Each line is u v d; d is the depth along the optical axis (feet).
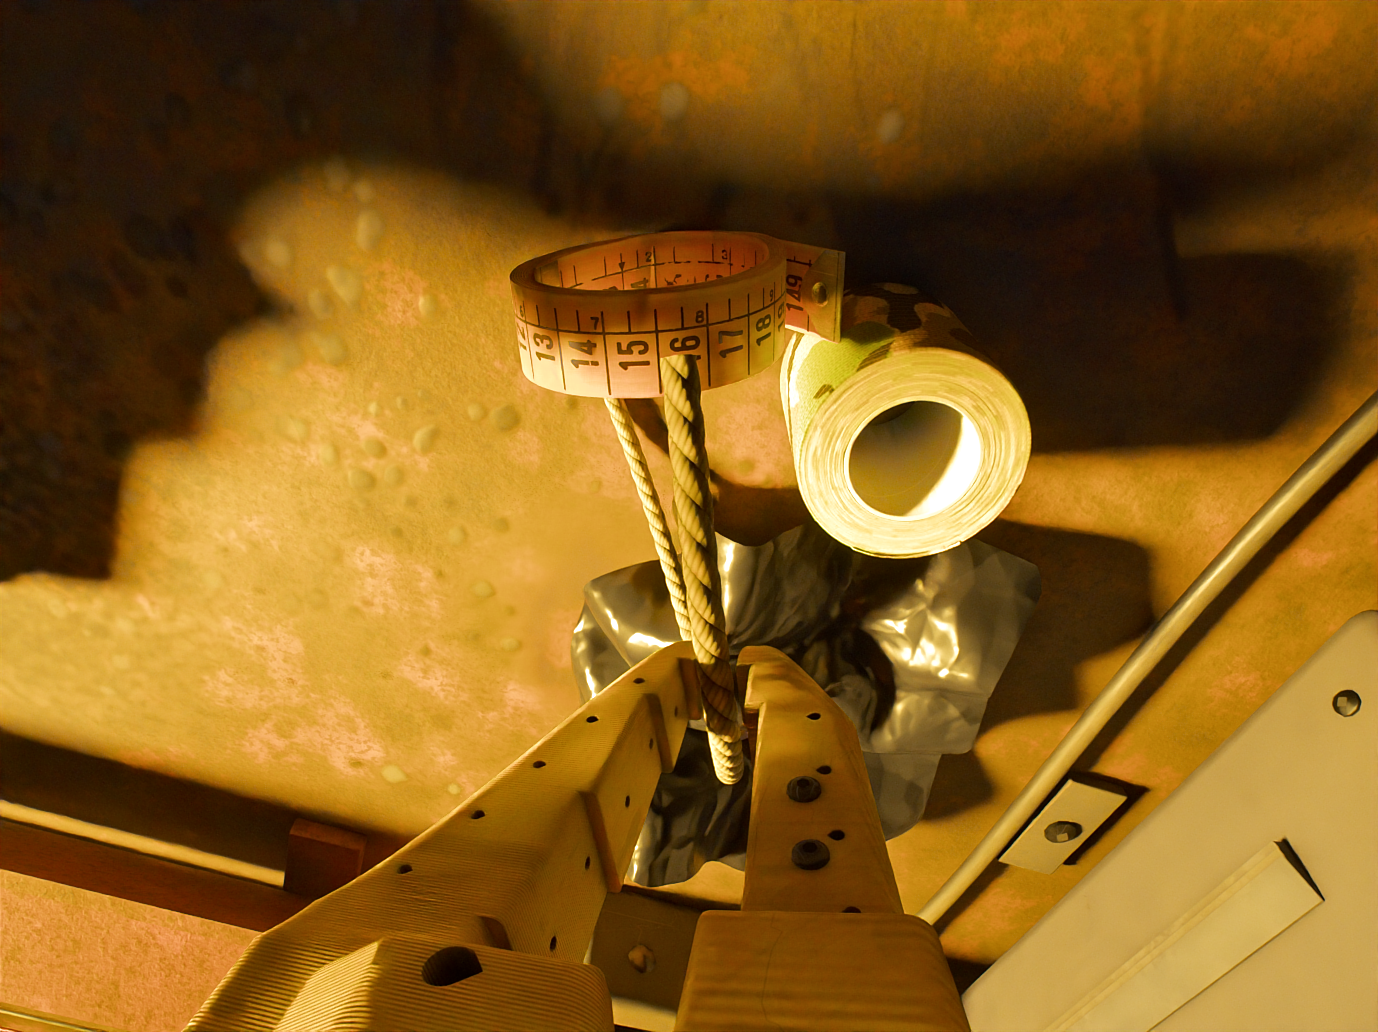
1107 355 0.687
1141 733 0.920
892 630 0.804
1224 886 0.781
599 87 0.598
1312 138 0.590
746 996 0.174
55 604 0.896
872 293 0.640
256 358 0.728
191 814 1.088
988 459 0.567
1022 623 0.743
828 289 0.575
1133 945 0.881
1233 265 0.642
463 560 0.837
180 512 0.823
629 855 0.335
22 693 0.979
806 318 0.605
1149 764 0.947
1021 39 0.567
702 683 0.385
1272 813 0.772
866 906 0.235
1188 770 0.949
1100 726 0.883
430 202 0.649
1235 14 0.552
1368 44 0.556
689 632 0.688
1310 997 0.687
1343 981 0.665
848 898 0.239
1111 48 0.567
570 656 0.900
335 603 0.877
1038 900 1.096
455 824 0.294
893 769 0.928
